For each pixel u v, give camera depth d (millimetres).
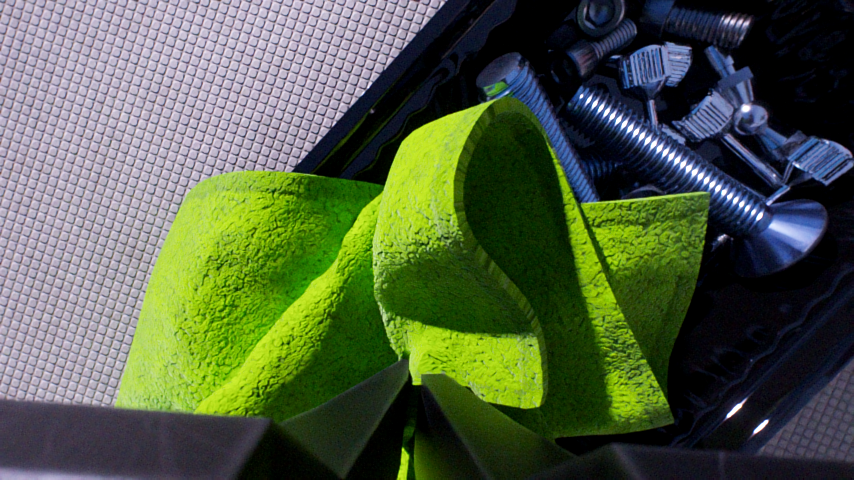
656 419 87
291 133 130
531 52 126
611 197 128
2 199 133
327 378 92
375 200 94
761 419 94
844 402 130
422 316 90
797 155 109
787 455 131
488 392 82
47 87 131
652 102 110
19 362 135
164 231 132
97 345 135
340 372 94
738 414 97
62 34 130
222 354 92
